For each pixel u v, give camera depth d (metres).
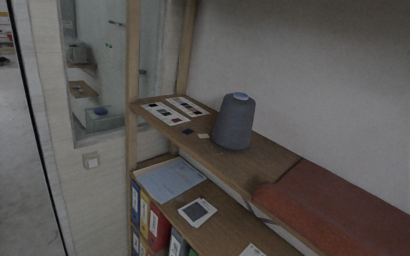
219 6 0.865
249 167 0.639
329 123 0.660
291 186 0.571
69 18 2.167
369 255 0.360
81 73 2.437
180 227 0.848
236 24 0.826
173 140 0.734
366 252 0.364
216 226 0.877
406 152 0.534
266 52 0.763
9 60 5.082
